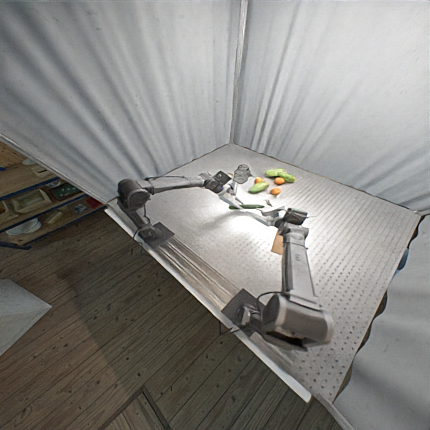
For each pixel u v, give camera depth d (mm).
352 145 802
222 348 1119
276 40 676
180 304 1292
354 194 937
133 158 833
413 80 542
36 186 1254
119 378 1037
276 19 628
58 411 956
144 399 979
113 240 1667
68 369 1068
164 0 505
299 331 230
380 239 754
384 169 795
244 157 1192
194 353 1105
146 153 877
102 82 551
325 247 734
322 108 761
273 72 773
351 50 574
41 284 1408
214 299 595
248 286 638
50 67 454
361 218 831
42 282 1419
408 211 853
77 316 1254
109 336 1173
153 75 626
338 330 546
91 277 1437
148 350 1120
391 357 441
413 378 373
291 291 267
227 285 641
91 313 1265
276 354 499
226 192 708
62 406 967
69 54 457
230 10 639
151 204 919
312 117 817
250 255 718
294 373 484
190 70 704
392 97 599
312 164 1025
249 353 1100
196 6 565
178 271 680
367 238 759
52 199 1501
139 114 698
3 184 1179
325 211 863
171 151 981
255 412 939
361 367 467
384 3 469
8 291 1262
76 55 469
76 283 1408
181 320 1225
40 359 1101
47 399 986
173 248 727
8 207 1373
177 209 892
